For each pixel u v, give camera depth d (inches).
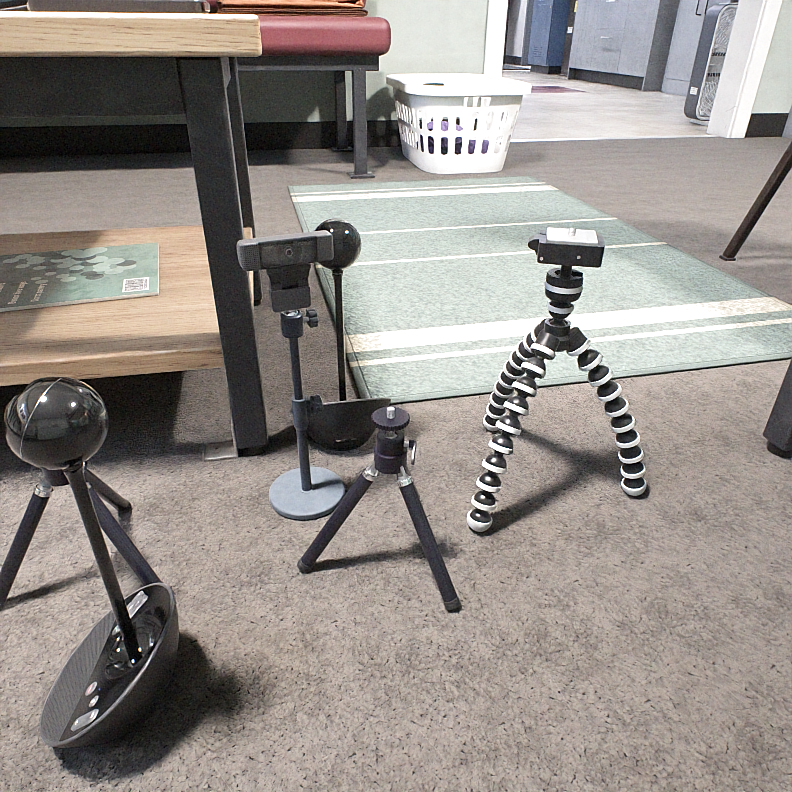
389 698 17.65
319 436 27.23
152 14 17.57
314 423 26.57
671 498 25.27
